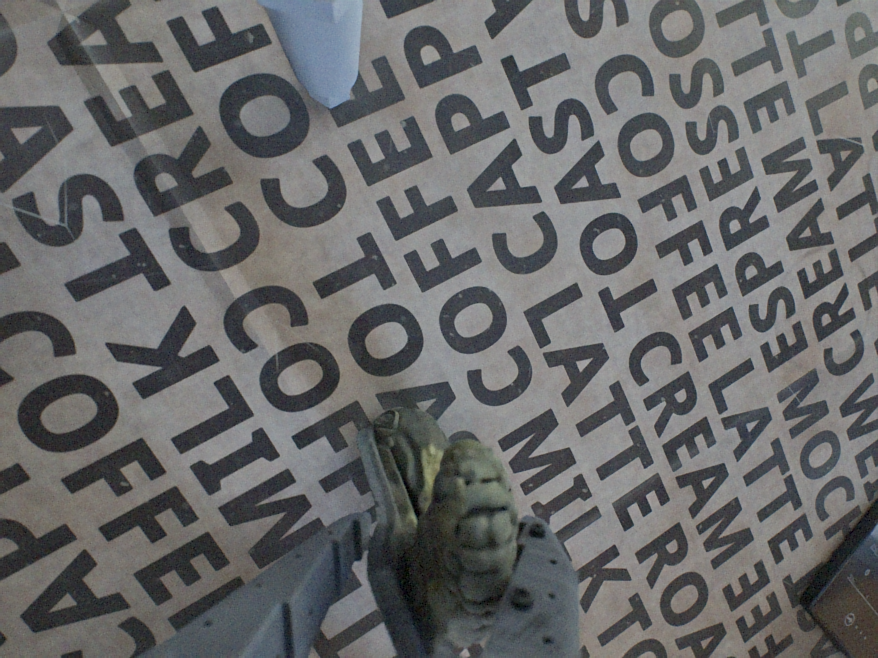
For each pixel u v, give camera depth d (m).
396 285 0.163
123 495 0.147
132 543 0.149
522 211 0.173
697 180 0.192
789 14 0.196
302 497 0.162
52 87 0.132
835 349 0.221
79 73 0.133
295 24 0.097
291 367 0.157
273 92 0.147
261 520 0.159
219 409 0.152
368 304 0.161
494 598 0.074
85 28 0.133
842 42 0.205
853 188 0.214
